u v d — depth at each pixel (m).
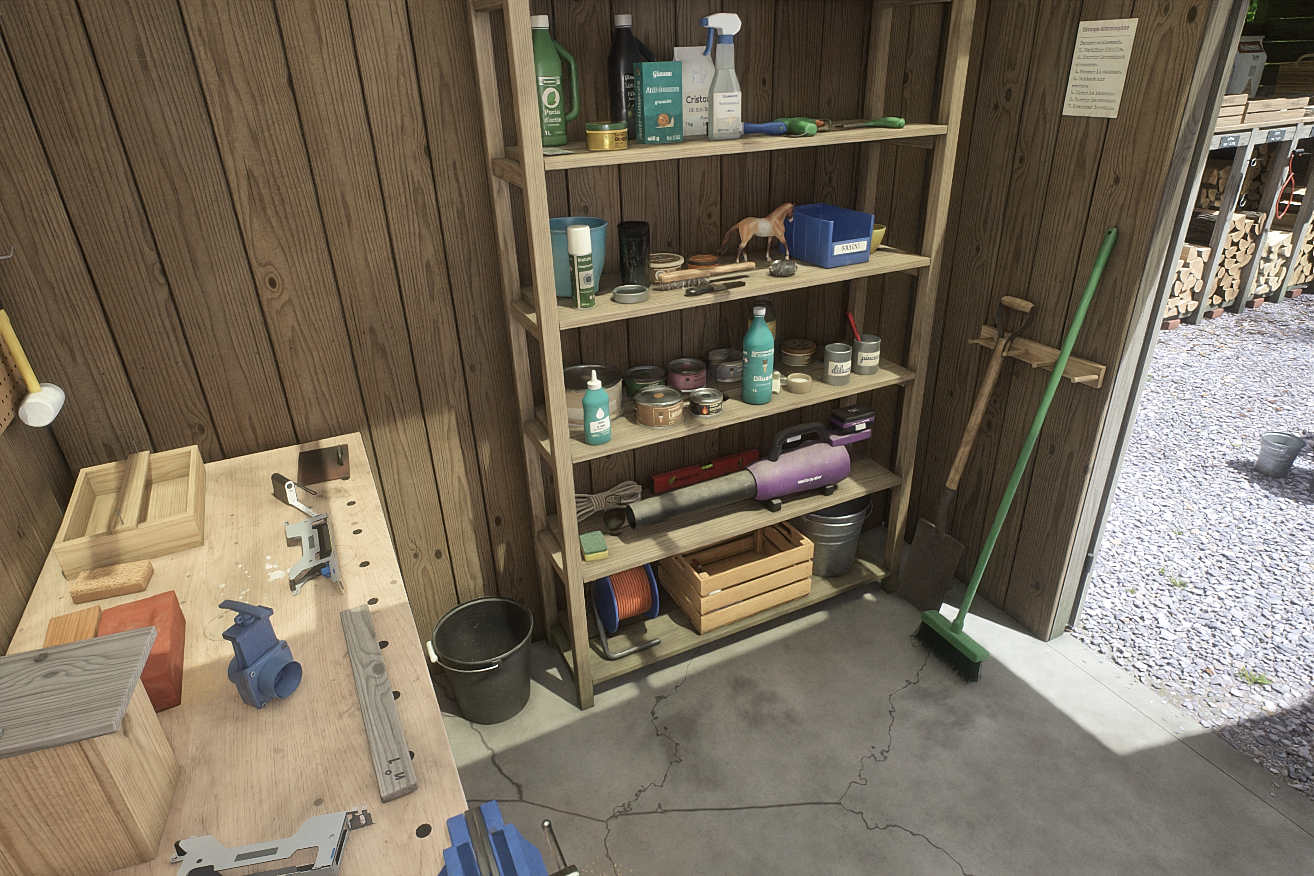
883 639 2.401
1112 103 1.812
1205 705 2.131
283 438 1.846
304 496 1.619
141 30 1.439
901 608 2.532
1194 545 2.797
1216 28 1.634
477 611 2.241
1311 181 4.952
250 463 1.763
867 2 2.074
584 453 1.842
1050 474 2.210
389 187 1.733
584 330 2.087
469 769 2.008
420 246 1.813
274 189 1.635
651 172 1.992
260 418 1.805
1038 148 2.017
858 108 2.193
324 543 1.435
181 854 0.879
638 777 1.969
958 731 2.070
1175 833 1.785
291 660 1.092
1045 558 2.293
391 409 1.936
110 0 1.403
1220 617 2.447
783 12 1.979
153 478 1.670
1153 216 1.790
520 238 1.909
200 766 0.997
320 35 1.565
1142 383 2.032
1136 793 1.882
